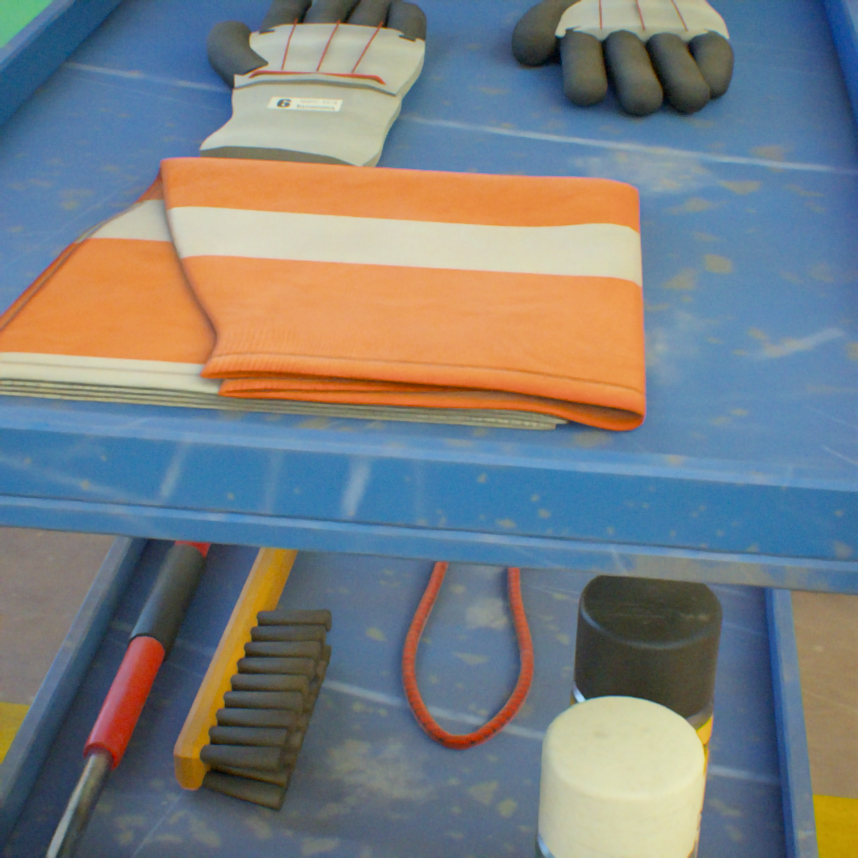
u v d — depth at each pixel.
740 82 0.940
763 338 0.672
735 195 0.799
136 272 0.703
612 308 0.669
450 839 0.958
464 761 1.014
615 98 0.914
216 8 1.045
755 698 1.069
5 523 0.568
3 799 0.940
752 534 0.536
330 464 0.542
